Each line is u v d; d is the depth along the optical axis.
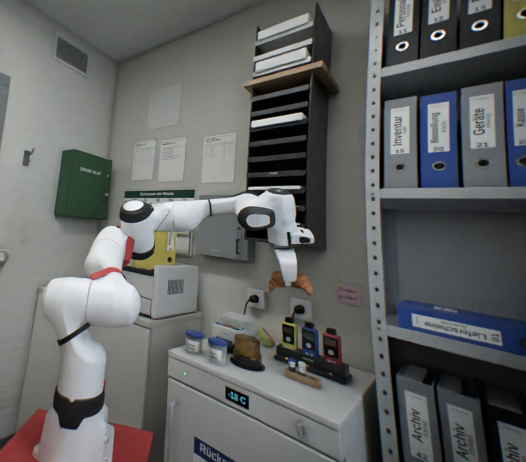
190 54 2.302
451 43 1.173
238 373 1.168
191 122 2.189
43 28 2.300
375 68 1.275
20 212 2.117
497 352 0.988
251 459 1.067
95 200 2.381
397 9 1.296
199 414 1.192
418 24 1.247
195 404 1.206
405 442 1.084
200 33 2.277
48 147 2.282
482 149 1.082
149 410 1.534
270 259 1.706
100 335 1.752
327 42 1.652
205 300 1.901
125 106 2.660
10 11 2.134
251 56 1.988
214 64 2.152
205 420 1.175
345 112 1.612
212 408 1.165
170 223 1.132
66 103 2.409
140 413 1.513
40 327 2.101
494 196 1.037
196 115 2.172
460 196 1.077
